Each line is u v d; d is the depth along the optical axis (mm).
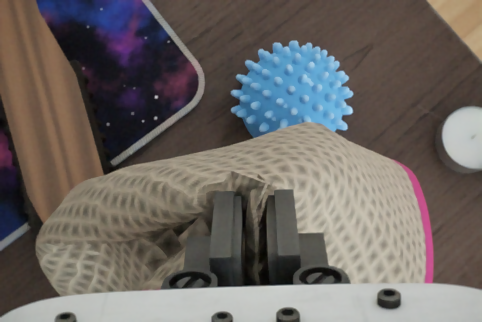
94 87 562
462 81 586
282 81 510
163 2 579
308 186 275
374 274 335
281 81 508
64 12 569
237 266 212
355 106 577
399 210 363
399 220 356
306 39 583
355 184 317
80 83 541
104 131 558
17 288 539
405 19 591
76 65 543
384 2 592
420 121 579
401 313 162
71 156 518
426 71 585
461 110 567
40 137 519
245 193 244
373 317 161
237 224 228
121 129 559
